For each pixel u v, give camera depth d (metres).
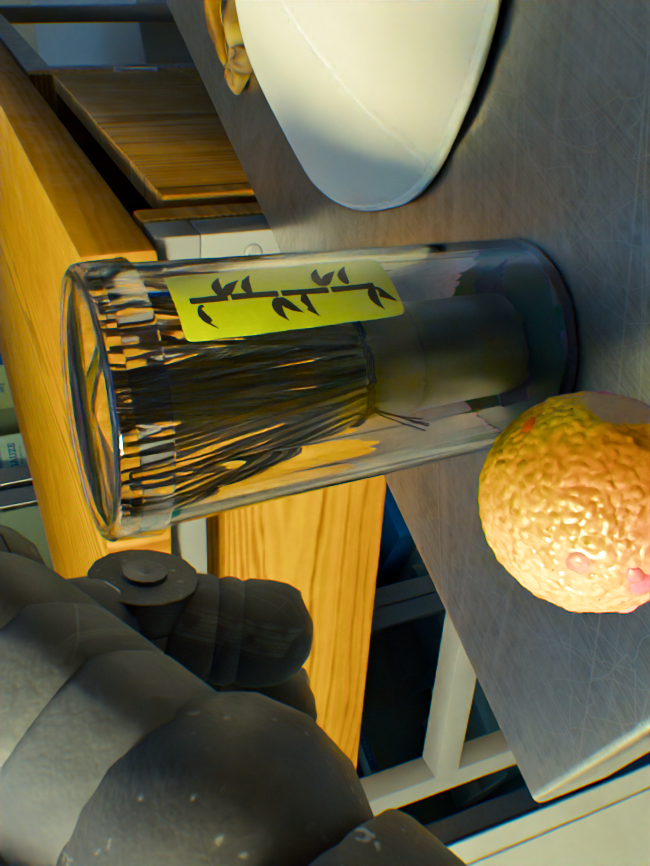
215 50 0.429
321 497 0.539
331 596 0.587
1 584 0.054
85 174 0.472
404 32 0.229
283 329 0.180
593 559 0.160
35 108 0.612
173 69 0.780
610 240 0.195
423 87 0.235
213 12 0.384
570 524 0.160
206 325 0.174
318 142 0.284
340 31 0.241
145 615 0.088
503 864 0.767
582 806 0.814
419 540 0.307
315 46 0.251
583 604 0.170
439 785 0.715
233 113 0.420
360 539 0.571
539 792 0.261
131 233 0.393
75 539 0.613
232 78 0.393
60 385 0.531
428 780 0.705
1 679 0.050
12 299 0.842
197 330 0.173
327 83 0.256
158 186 0.449
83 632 0.052
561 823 0.801
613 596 0.165
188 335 0.172
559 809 0.807
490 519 0.175
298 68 0.264
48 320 0.534
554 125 0.206
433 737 0.697
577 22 0.193
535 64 0.209
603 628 0.220
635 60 0.179
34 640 0.051
